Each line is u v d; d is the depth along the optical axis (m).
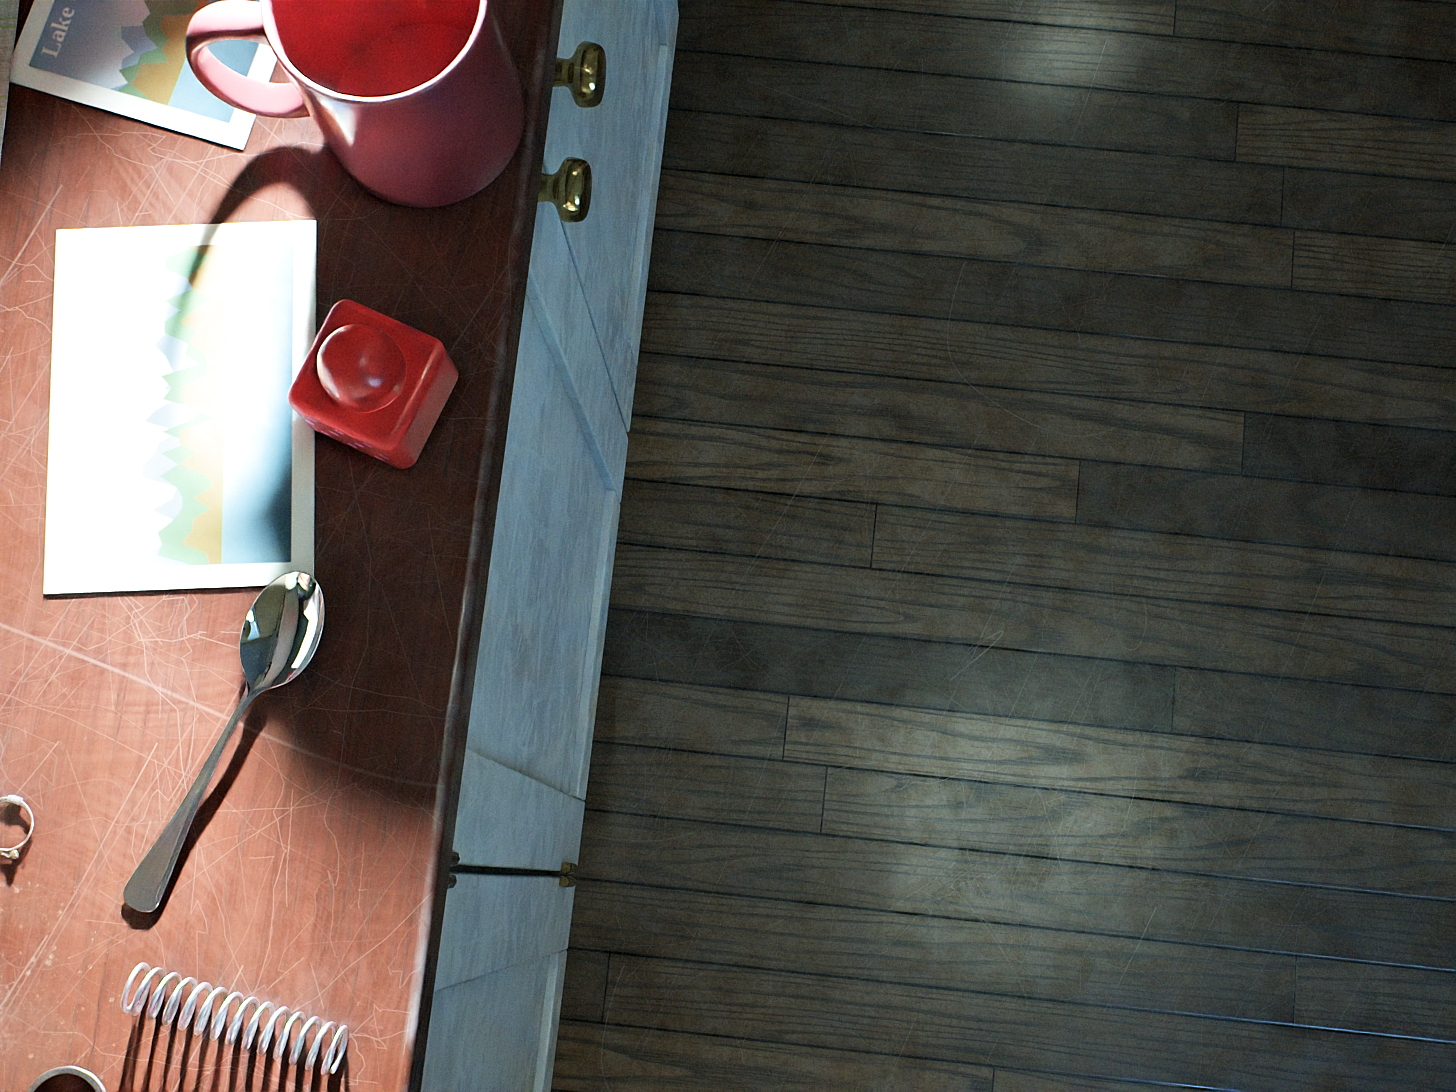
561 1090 1.441
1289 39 1.595
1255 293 1.554
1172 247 1.562
